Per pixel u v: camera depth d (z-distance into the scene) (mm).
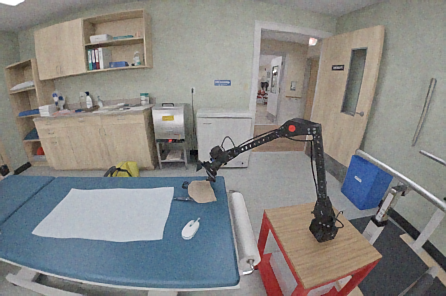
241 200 1030
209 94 2552
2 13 996
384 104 1619
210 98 2580
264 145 3489
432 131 1094
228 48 2288
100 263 536
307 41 3858
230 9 2053
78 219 715
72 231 642
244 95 2603
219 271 559
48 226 639
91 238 627
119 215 775
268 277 947
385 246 1170
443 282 727
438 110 1016
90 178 1067
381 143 1701
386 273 948
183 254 616
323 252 652
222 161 934
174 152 2604
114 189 965
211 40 2222
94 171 2322
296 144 3609
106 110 1969
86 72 1954
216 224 768
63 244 576
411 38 1130
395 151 1517
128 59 2202
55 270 472
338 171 2246
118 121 2016
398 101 1433
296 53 4304
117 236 658
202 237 697
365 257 603
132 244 636
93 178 1070
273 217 859
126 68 2075
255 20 2122
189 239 684
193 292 973
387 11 1299
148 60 2087
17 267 836
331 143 2380
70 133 2000
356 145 1913
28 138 2152
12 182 917
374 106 1765
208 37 2200
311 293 756
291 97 4765
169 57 2268
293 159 2895
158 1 1913
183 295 949
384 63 1529
